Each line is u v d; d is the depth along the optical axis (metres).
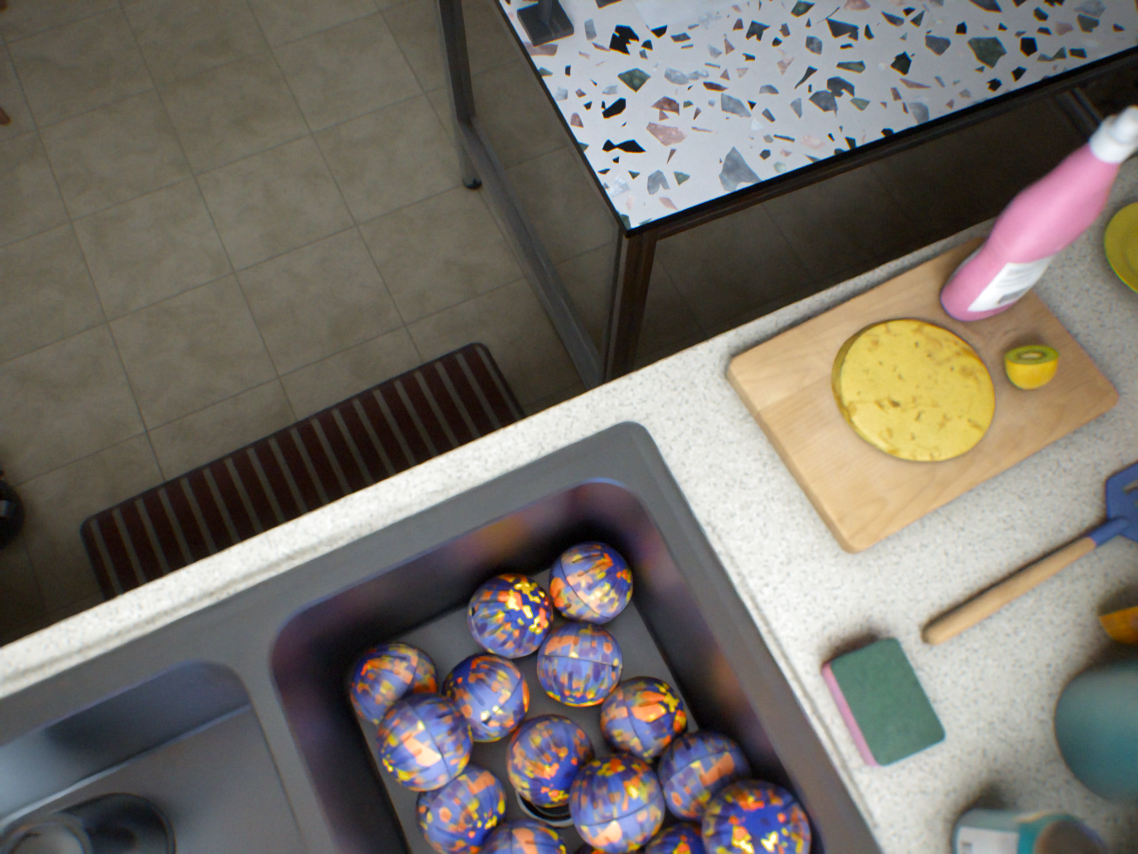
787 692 0.694
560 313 1.589
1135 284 0.814
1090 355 0.803
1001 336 0.782
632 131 1.032
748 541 0.738
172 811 0.833
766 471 0.759
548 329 1.830
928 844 0.665
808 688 0.700
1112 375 0.797
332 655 0.830
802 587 0.727
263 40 2.063
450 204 1.925
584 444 0.758
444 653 0.887
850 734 0.689
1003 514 0.751
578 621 0.844
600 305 1.851
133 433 1.735
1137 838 0.669
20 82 2.008
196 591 0.714
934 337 0.772
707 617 0.715
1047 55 1.085
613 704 0.803
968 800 0.675
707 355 0.793
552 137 1.989
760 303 1.862
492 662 0.809
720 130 1.035
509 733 0.863
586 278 1.871
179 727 0.833
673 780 0.743
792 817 0.655
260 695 0.686
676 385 0.783
